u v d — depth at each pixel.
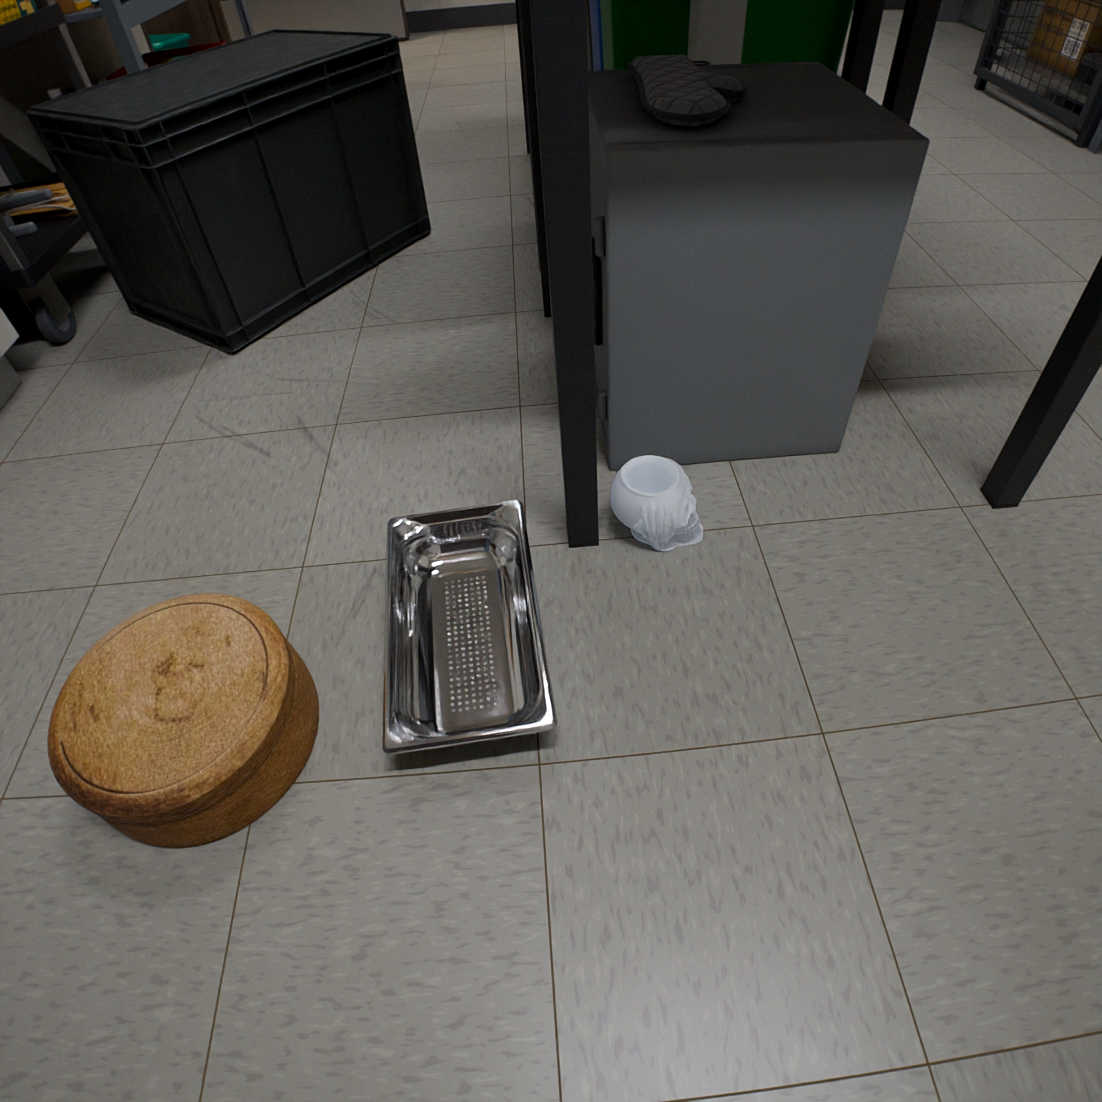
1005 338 1.210
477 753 0.721
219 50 1.324
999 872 0.611
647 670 0.781
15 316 1.456
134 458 1.080
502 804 0.683
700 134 0.696
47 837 0.666
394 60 1.306
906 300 1.307
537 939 0.597
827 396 0.930
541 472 1.009
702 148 0.673
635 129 0.714
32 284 1.194
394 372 1.201
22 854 0.654
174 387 1.212
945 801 0.661
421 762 0.716
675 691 0.761
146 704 0.651
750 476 0.986
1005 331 1.226
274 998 0.567
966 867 0.617
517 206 1.675
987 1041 0.522
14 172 1.663
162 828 0.616
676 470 0.855
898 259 1.424
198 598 0.738
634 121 0.734
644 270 0.771
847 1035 0.533
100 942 0.598
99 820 0.678
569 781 0.697
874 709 0.733
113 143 1.029
